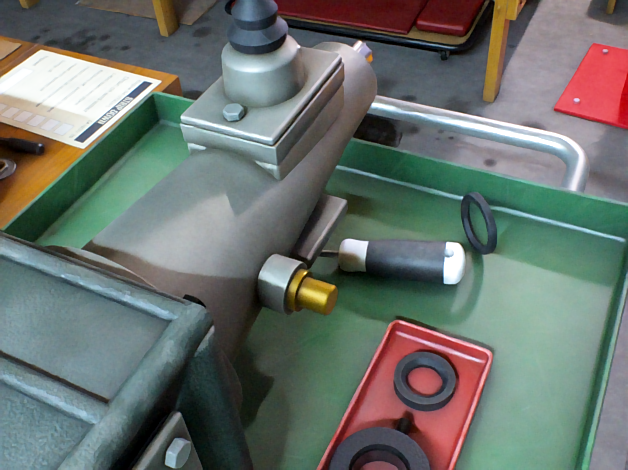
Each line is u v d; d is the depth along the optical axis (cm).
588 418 46.2
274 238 40.6
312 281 38.9
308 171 44.4
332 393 50.1
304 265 40.0
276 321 55.2
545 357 50.9
